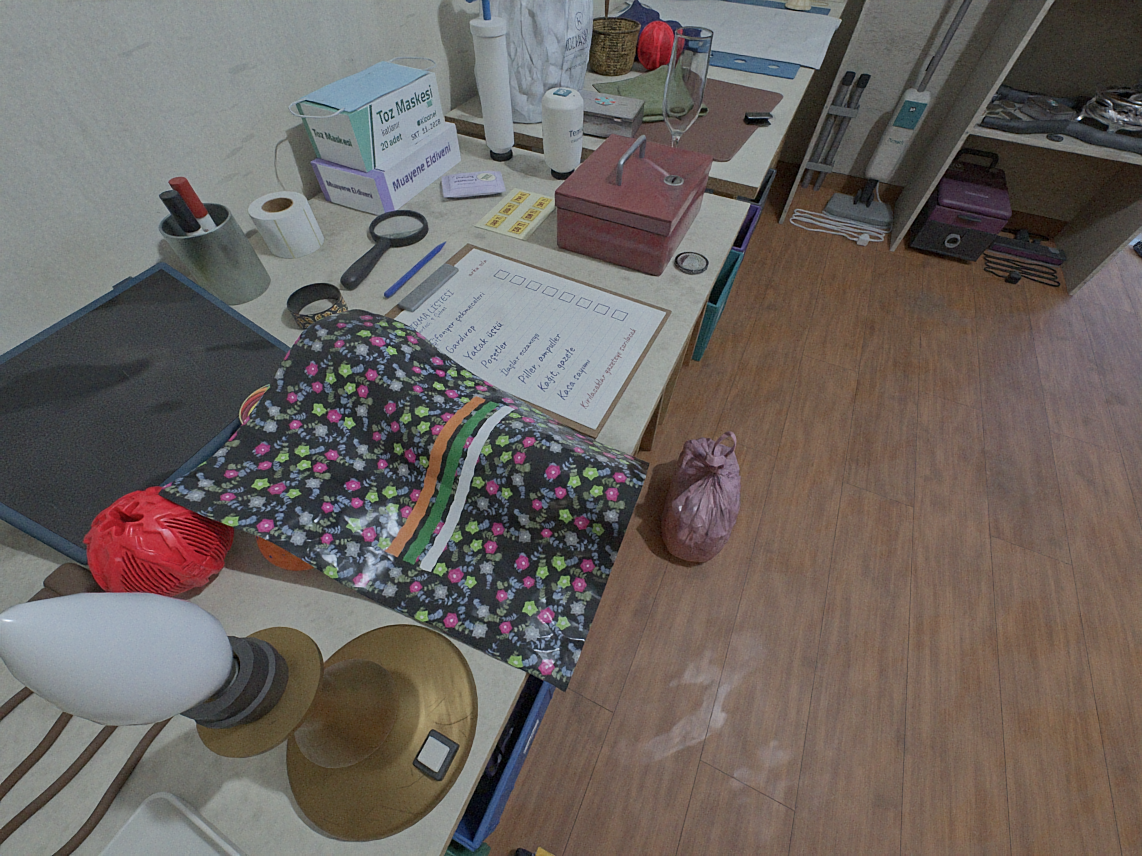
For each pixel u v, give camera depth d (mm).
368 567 396
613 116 879
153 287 487
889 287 1880
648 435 1307
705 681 1032
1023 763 952
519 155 876
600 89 1071
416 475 435
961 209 1831
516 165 852
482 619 382
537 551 408
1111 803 916
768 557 1203
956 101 1898
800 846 872
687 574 1173
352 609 387
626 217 613
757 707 1004
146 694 131
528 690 925
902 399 1528
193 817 291
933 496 1316
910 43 1856
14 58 454
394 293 628
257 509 371
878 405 1511
